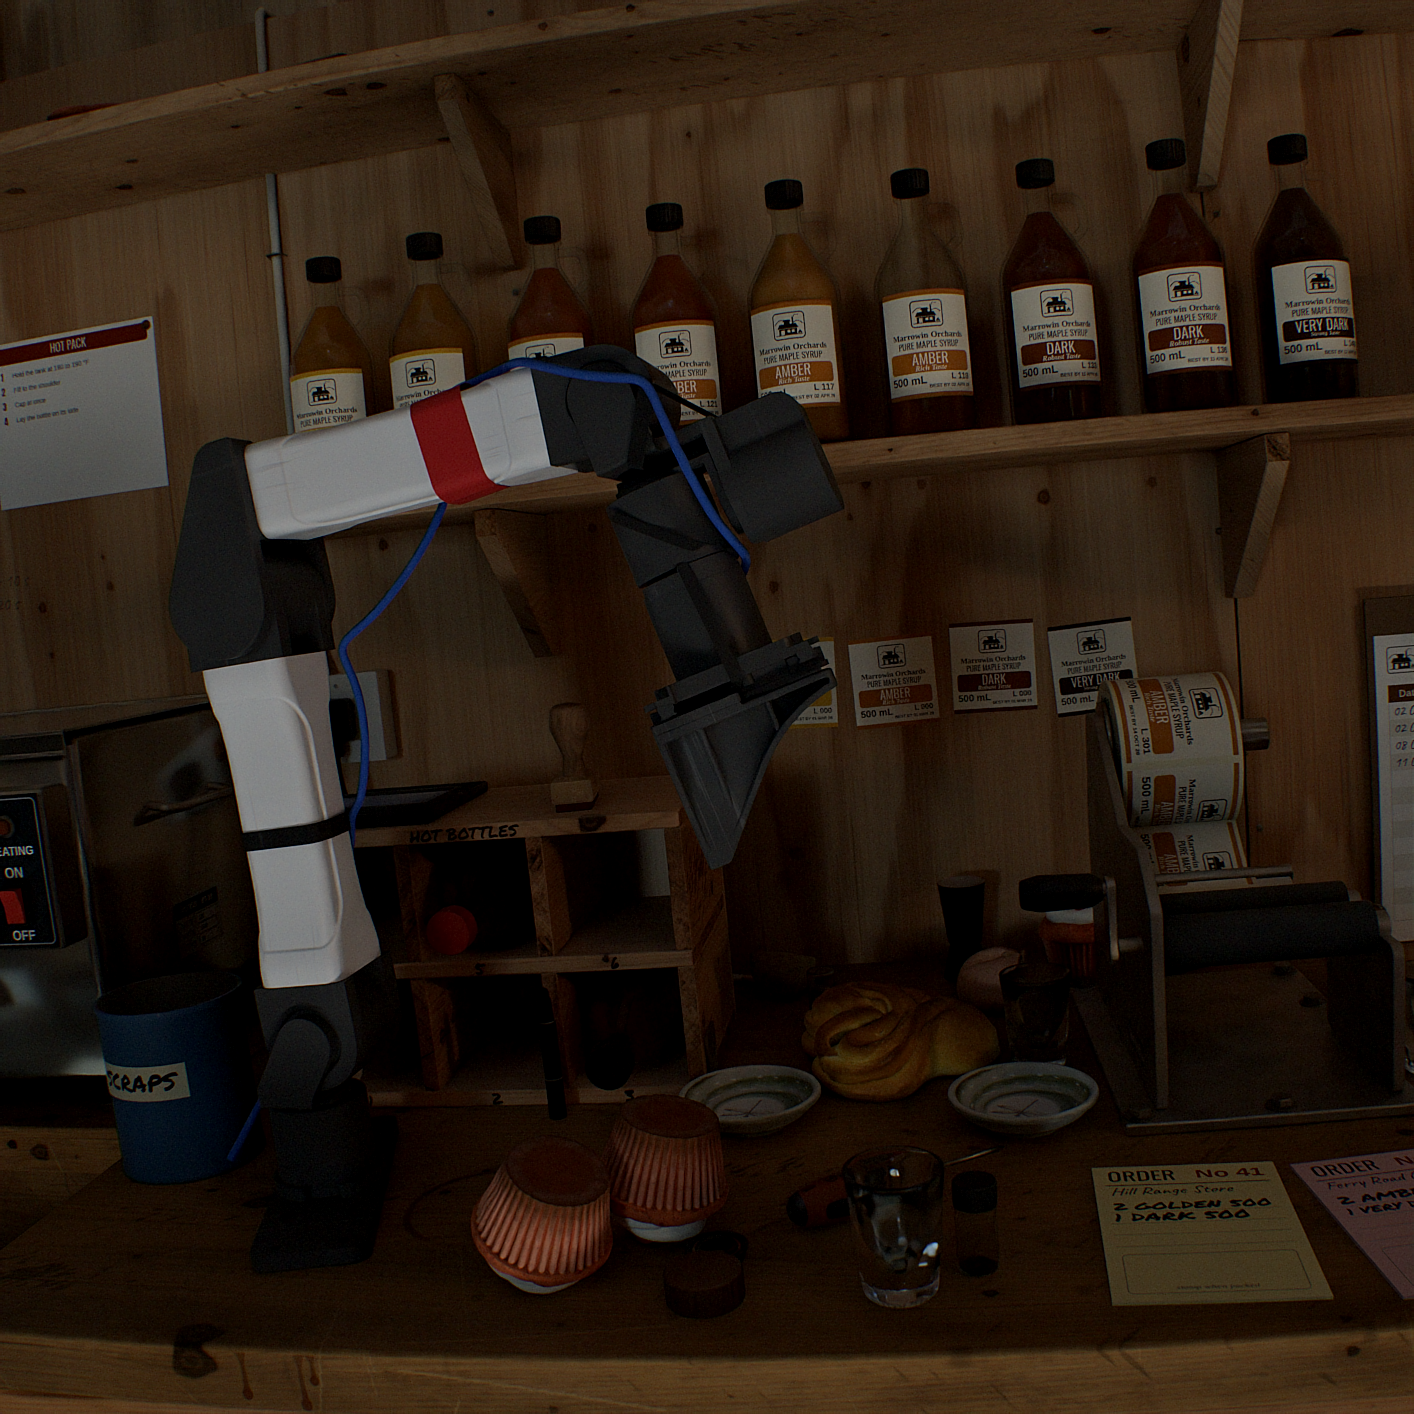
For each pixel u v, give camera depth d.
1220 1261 0.625
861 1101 0.889
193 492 0.723
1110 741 0.952
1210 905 0.849
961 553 1.163
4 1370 0.656
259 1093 0.765
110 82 1.221
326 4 1.284
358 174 1.198
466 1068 0.989
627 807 0.929
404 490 0.722
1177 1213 0.679
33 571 1.289
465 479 0.712
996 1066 0.866
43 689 1.302
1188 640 1.144
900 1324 0.609
